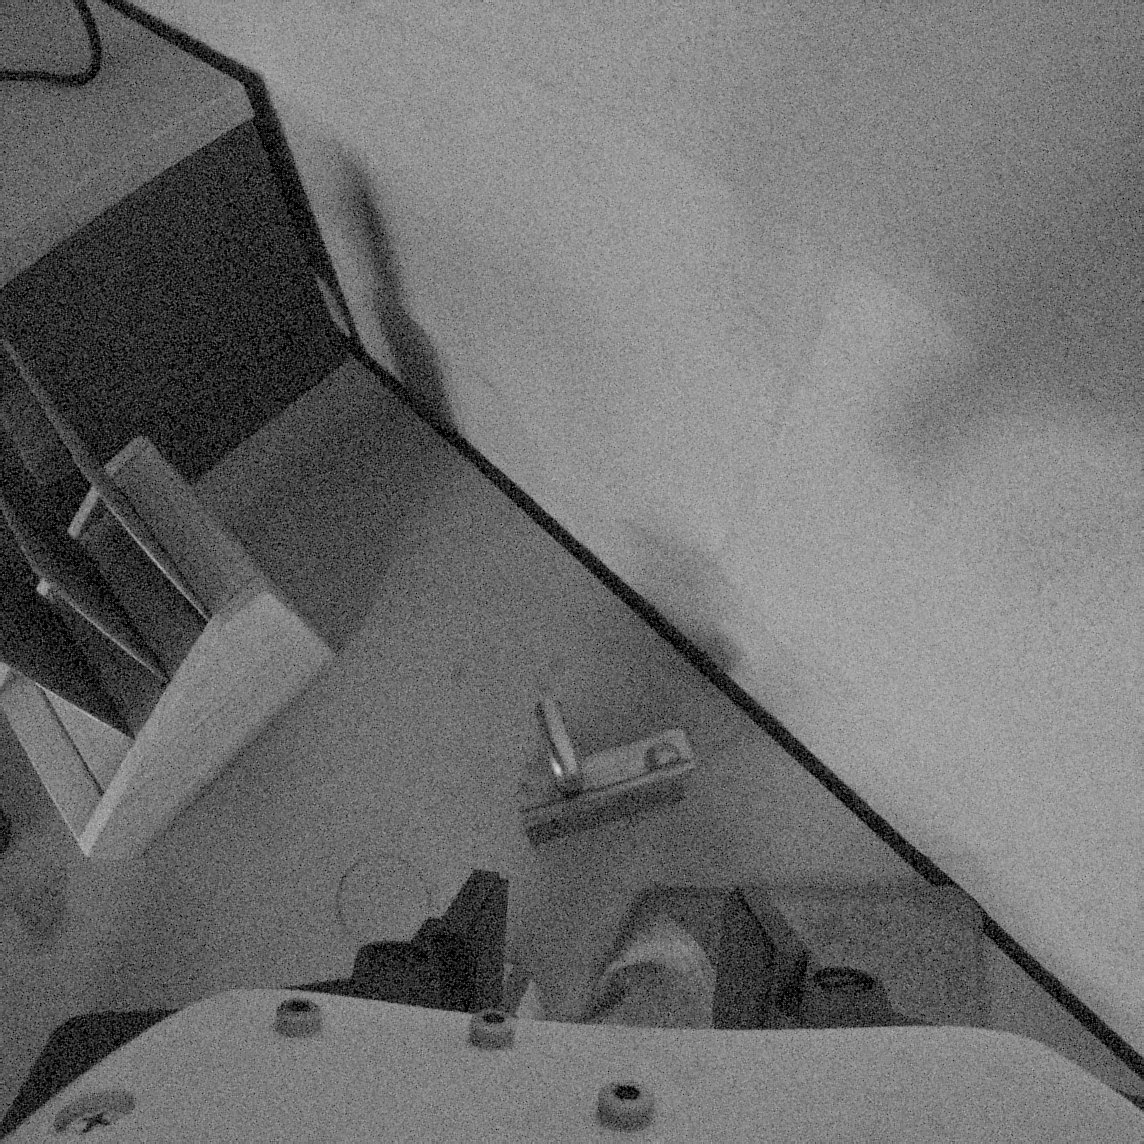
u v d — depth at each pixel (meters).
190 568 0.331
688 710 0.414
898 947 0.350
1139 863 0.212
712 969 0.347
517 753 0.406
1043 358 0.133
